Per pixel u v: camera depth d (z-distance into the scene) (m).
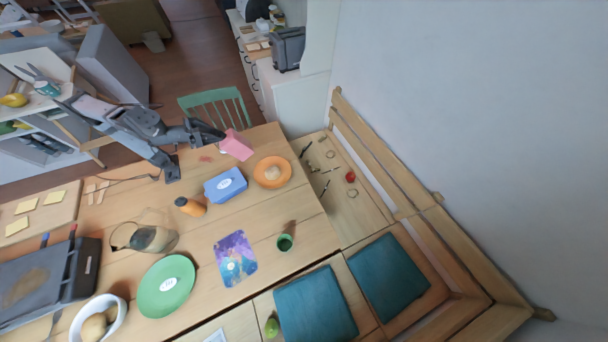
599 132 0.351
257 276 0.660
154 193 0.833
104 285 0.640
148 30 2.960
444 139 0.639
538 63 0.388
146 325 0.583
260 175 0.885
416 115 0.707
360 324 0.809
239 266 0.676
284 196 0.832
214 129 0.620
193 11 4.008
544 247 0.493
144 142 0.727
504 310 0.581
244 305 0.841
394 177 0.895
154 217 0.773
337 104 1.148
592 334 0.446
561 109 0.382
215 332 0.784
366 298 0.861
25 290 0.552
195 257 0.692
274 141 1.012
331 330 0.769
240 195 0.833
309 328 0.769
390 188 0.959
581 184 0.395
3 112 1.124
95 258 0.661
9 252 0.694
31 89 1.342
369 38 0.781
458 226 0.678
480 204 0.607
